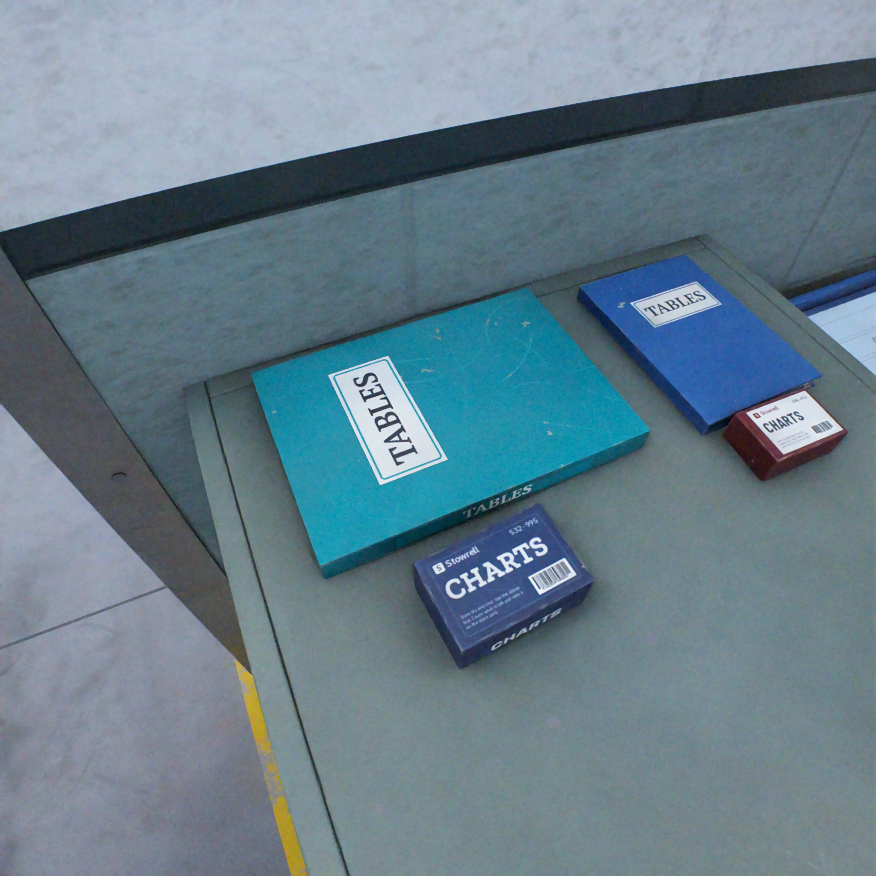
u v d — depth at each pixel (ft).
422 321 1.342
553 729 0.874
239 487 1.137
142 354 1.207
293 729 0.872
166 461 1.468
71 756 3.749
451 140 1.143
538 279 1.550
